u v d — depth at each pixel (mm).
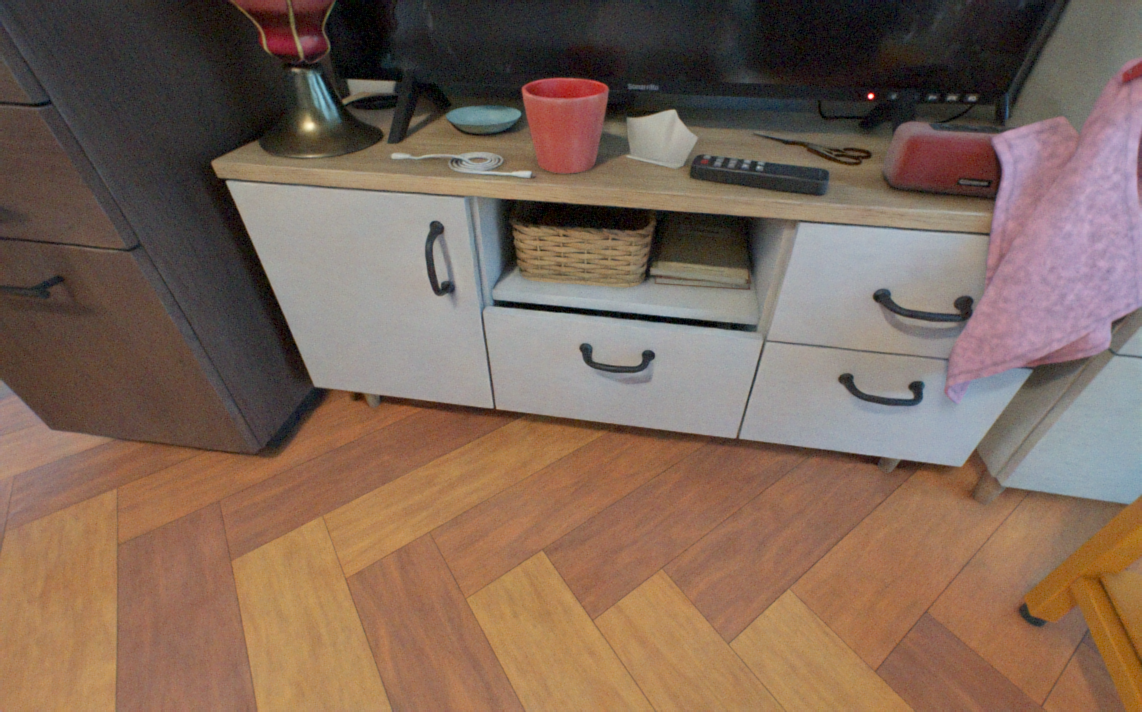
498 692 669
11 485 918
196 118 723
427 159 717
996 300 605
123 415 881
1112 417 705
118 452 971
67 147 581
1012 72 685
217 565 800
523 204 851
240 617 741
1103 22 729
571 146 646
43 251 676
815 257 653
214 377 797
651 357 784
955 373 653
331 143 726
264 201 730
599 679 681
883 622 742
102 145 612
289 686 675
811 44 696
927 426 790
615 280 800
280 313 921
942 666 701
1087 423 716
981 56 678
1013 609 762
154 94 665
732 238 891
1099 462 754
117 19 618
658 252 849
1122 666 589
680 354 781
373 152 738
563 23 726
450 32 756
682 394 830
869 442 829
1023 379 714
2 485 918
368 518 863
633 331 769
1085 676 700
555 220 981
